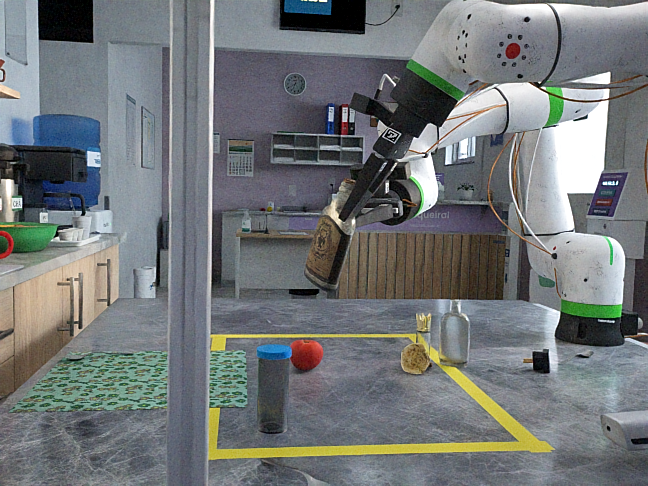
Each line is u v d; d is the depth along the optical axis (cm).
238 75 736.4
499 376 122.2
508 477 78.6
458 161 688.7
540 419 99.3
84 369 119.2
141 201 600.8
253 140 743.6
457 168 654.9
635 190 328.1
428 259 516.8
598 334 149.9
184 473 32.9
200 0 30.7
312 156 752.6
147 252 641.9
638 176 327.7
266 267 530.3
